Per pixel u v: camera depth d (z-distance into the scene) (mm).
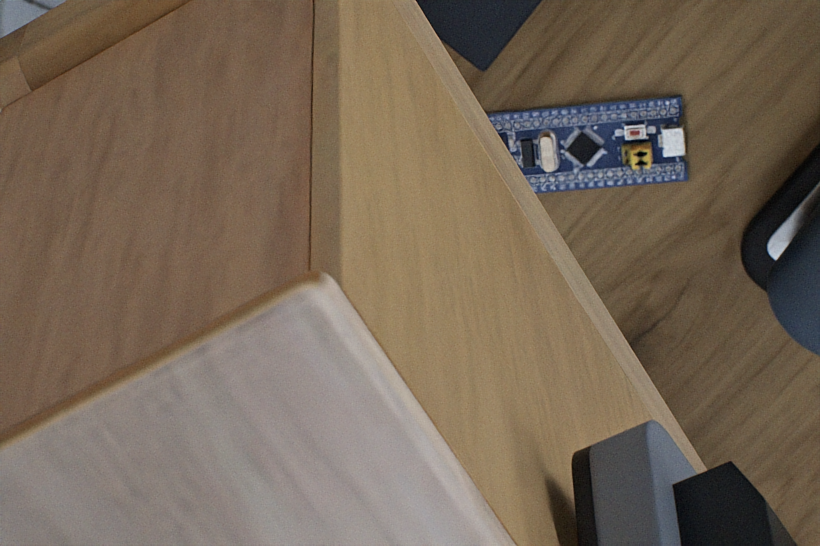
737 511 160
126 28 214
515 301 195
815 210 506
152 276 160
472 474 149
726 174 556
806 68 545
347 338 139
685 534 161
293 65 181
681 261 565
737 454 578
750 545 157
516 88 558
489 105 560
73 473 143
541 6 551
